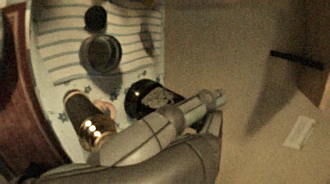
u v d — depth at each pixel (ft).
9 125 1.113
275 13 0.638
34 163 1.626
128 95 0.842
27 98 1.618
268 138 0.980
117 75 0.820
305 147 0.644
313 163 0.519
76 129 0.327
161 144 0.194
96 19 0.543
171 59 1.510
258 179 1.118
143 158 0.167
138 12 0.806
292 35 0.601
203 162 0.183
